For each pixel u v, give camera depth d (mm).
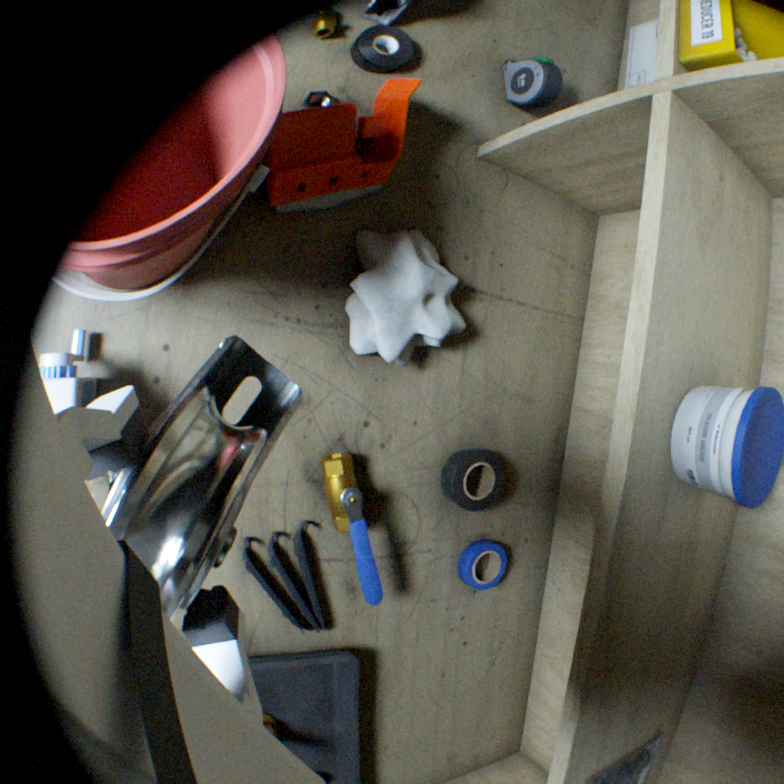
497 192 487
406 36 314
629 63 532
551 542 694
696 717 531
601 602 354
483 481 573
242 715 94
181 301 295
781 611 461
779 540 464
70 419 54
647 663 434
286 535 423
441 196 442
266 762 96
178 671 71
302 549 423
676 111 287
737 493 336
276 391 163
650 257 310
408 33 327
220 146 231
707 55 254
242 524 388
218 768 71
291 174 291
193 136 225
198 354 322
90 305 230
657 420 349
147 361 288
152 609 65
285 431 401
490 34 391
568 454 665
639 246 315
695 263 343
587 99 528
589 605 362
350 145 320
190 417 101
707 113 300
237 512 119
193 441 102
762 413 334
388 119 320
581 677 369
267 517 405
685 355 358
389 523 506
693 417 350
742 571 494
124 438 78
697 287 351
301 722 462
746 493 339
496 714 700
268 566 414
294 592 424
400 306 407
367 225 398
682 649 484
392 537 512
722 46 240
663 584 414
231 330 338
